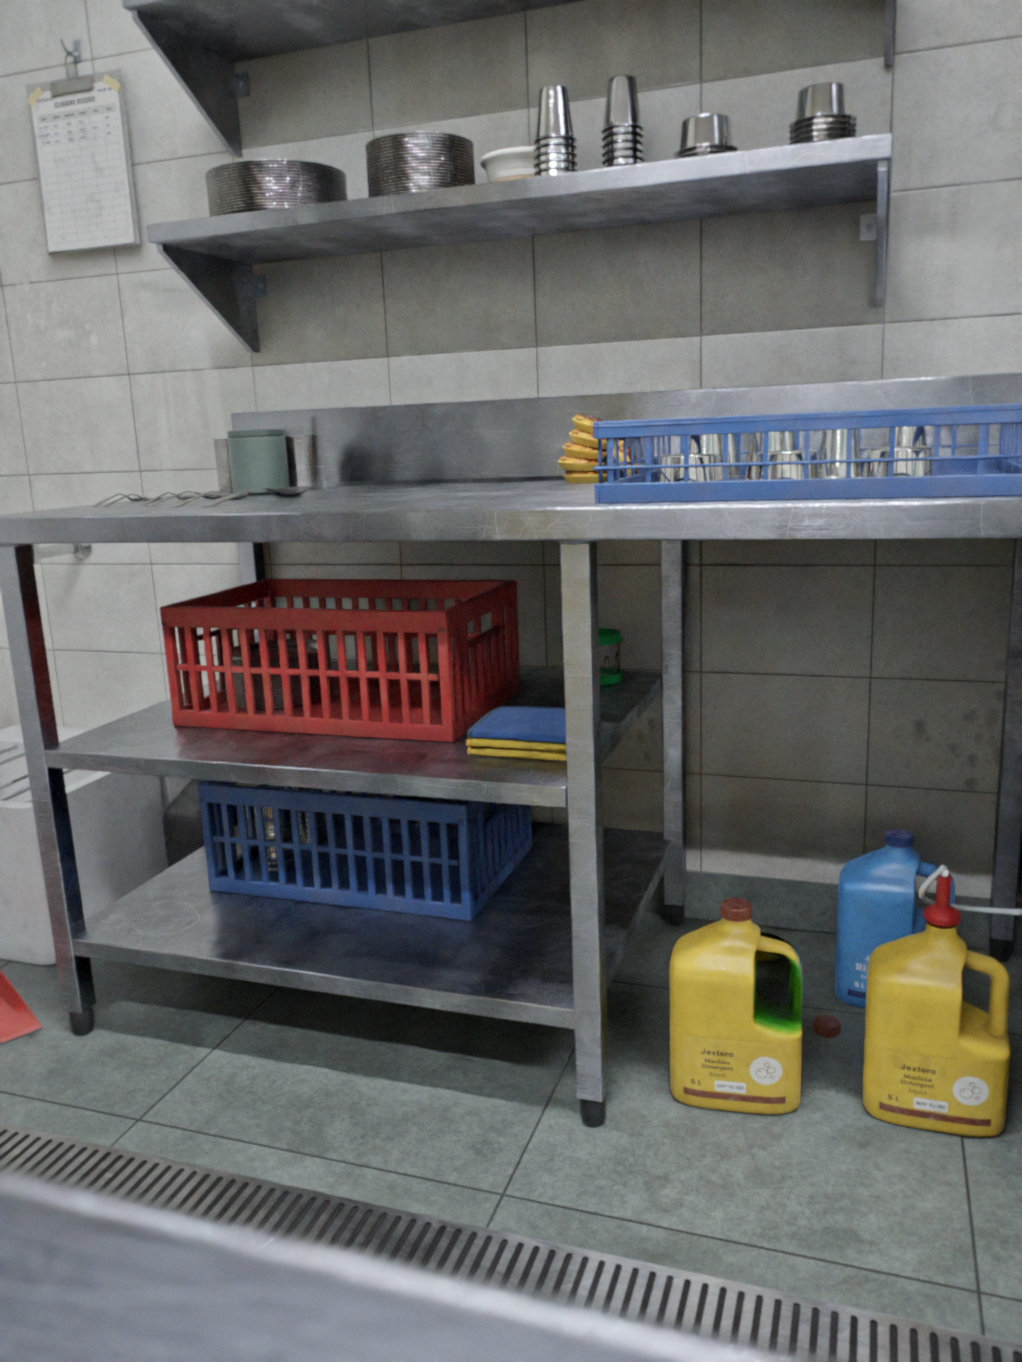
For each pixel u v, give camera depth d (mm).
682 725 1968
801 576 1881
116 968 1990
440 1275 104
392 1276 104
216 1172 1417
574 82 1817
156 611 2345
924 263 1708
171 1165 1434
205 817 1844
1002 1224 1273
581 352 1917
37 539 1530
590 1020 1437
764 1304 1168
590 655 1320
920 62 1648
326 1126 1507
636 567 1974
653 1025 1727
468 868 1699
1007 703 1774
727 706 1978
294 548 2198
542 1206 1334
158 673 2382
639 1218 1307
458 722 1605
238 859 1946
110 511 1560
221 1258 110
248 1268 109
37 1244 118
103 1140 1496
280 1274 107
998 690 1818
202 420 2200
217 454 1997
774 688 1942
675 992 1489
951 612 1814
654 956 1951
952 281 1701
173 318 2168
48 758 1646
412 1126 1499
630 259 1853
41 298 2259
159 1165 1435
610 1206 1329
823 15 1676
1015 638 1747
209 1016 1809
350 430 2070
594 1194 1351
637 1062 1628
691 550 1934
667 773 1996
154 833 2259
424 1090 1580
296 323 2083
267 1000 1853
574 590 1307
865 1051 1477
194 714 1728
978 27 1613
